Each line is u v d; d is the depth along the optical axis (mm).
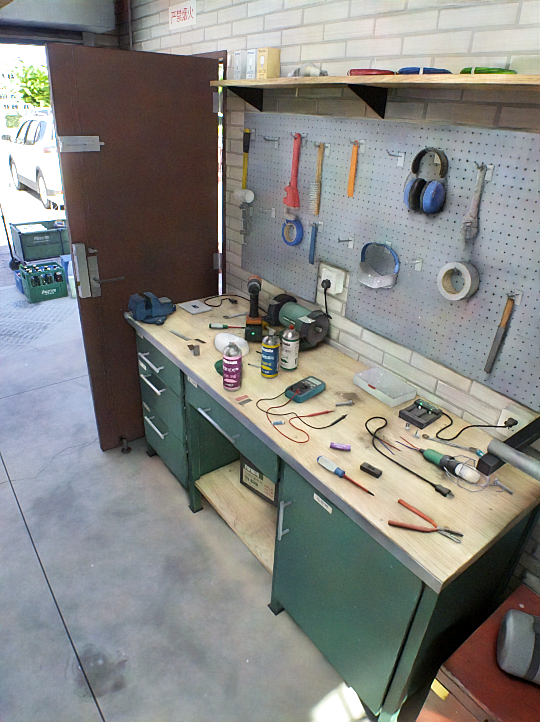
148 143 2137
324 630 1534
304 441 1454
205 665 1652
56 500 2323
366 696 1427
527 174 1227
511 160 1251
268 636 1762
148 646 1702
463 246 1434
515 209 1278
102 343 2393
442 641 1405
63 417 2943
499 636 1266
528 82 1007
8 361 3539
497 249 1350
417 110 1463
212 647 1713
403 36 1431
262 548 1893
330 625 1494
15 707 1480
